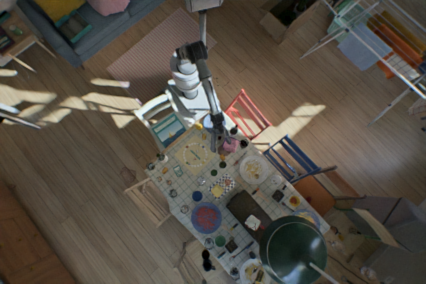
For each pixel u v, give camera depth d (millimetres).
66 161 2903
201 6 1478
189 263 2697
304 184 2380
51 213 2798
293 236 1124
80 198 2826
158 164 2140
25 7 2593
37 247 2390
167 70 3096
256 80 3072
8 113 3011
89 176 2870
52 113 3008
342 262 1993
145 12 3012
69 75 3095
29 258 2216
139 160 2901
